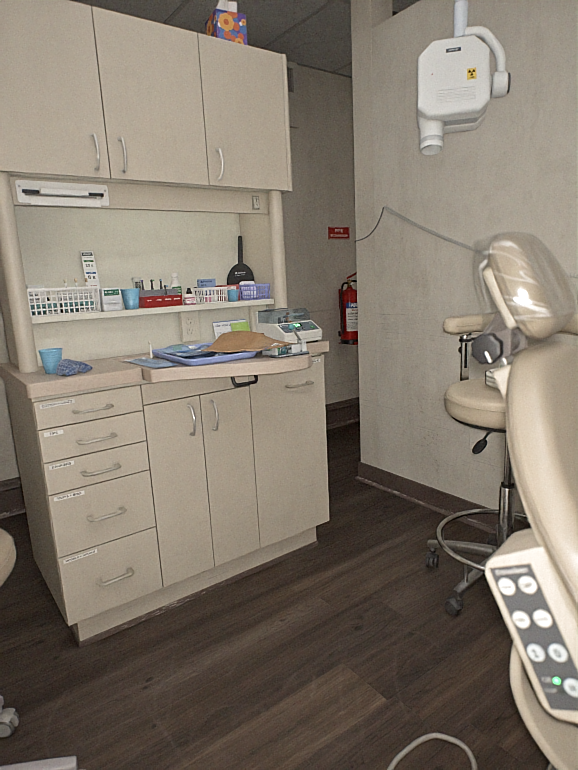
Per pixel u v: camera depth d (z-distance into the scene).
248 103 1.865
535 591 0.591
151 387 1.608
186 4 2.515
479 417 1.581
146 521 1.660
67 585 1.538
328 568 2.014
